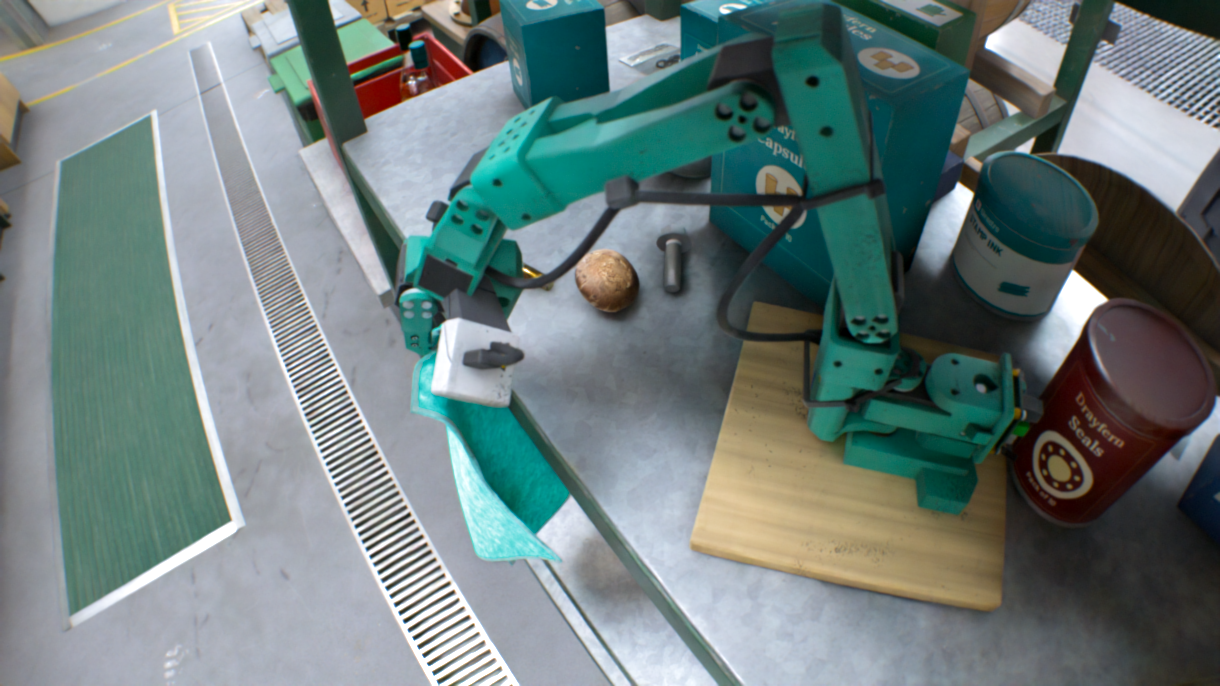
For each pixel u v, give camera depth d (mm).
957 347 440
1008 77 1066
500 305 346
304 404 1676
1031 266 427
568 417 435
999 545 350
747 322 477
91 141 2750
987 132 1031
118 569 1370
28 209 2415
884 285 270
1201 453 386
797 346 446
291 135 2502
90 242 2200
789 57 208
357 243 1269
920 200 432
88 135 2798
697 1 573
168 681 1210
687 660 801
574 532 915
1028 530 367
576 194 279
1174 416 274
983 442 335
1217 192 1754
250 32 3277
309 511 1485
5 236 2297
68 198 2429
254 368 1757
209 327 1864
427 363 443
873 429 374
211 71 3059
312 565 1401
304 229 2113
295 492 1516
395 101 1490
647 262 517
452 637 1316
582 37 586
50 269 2119
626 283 470
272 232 2119
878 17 440
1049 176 441
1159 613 322
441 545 1432
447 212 303
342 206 1346
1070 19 1052
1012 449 397
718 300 491
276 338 1822
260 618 1318
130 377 1754
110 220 2275
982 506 367
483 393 318
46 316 1955
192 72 3087
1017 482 385
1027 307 457
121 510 1473
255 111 2677
